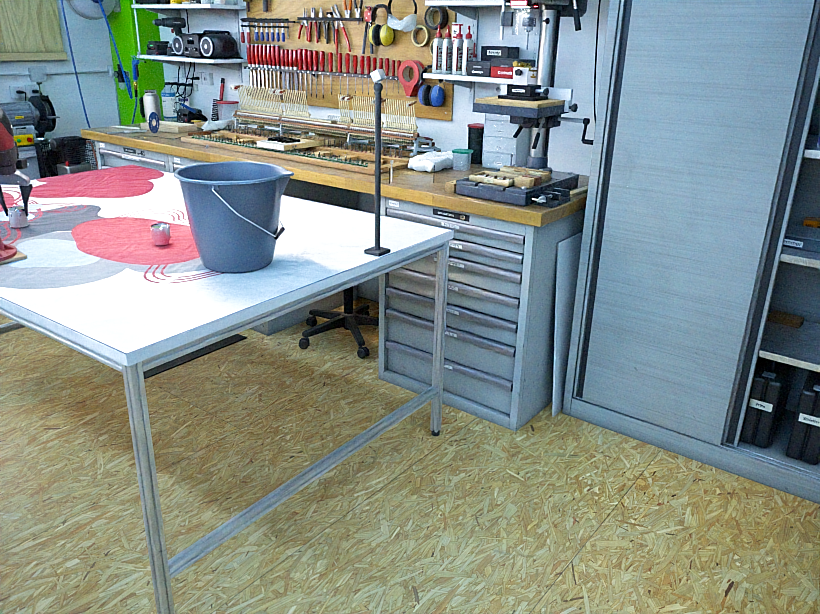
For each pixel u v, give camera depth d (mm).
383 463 2591
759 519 2332
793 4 2062
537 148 2795
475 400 2926
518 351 2694
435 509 2349
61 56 4682
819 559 2159
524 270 2577
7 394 3017
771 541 2232
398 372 3157
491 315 2994
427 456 2639
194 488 2431
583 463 2615
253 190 1896
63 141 4238
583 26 2936
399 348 3078
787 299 2736
